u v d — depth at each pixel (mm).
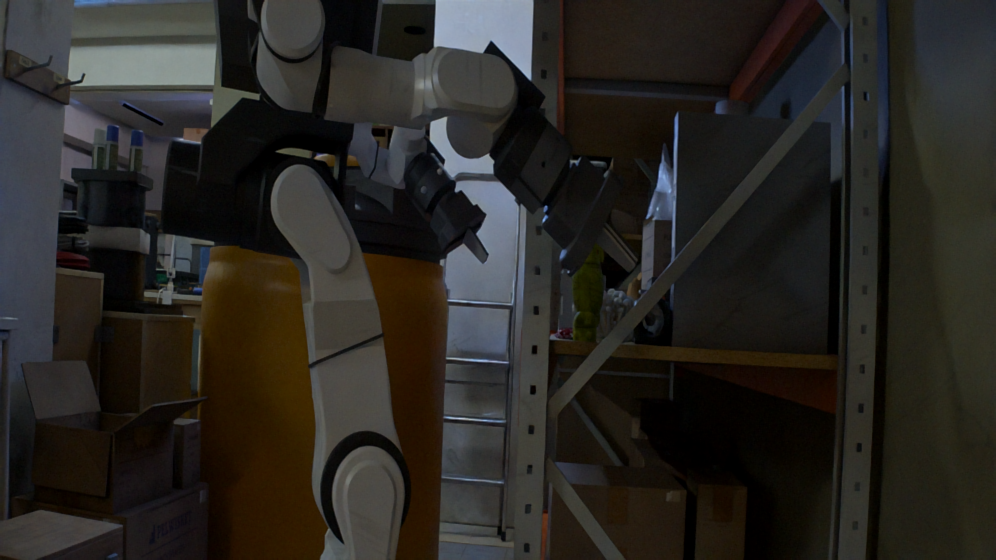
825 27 1810
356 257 1309
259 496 2889
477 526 4580
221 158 1263
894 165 1386
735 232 1509
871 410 1376
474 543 4211
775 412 2178
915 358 1269
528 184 1111
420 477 3114
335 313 1304
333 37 1277
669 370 3914
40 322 2400
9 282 2237
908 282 1311
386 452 1309
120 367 2799
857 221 1389
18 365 2290
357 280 1309
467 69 1081
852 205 1394
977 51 1064
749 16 2013
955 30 1136
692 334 1508
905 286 1323
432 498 3203
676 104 2860
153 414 2230
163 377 2930
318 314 1297
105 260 2904
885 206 1427
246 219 1285
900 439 1315
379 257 3000
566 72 2602
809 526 1811
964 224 1105
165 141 12597
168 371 2969
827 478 1702
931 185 1226
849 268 1449
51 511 2150
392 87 1074
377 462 1296
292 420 2882
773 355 1461
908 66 1323
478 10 4696
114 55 7834
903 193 1342
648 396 3919
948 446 1129
